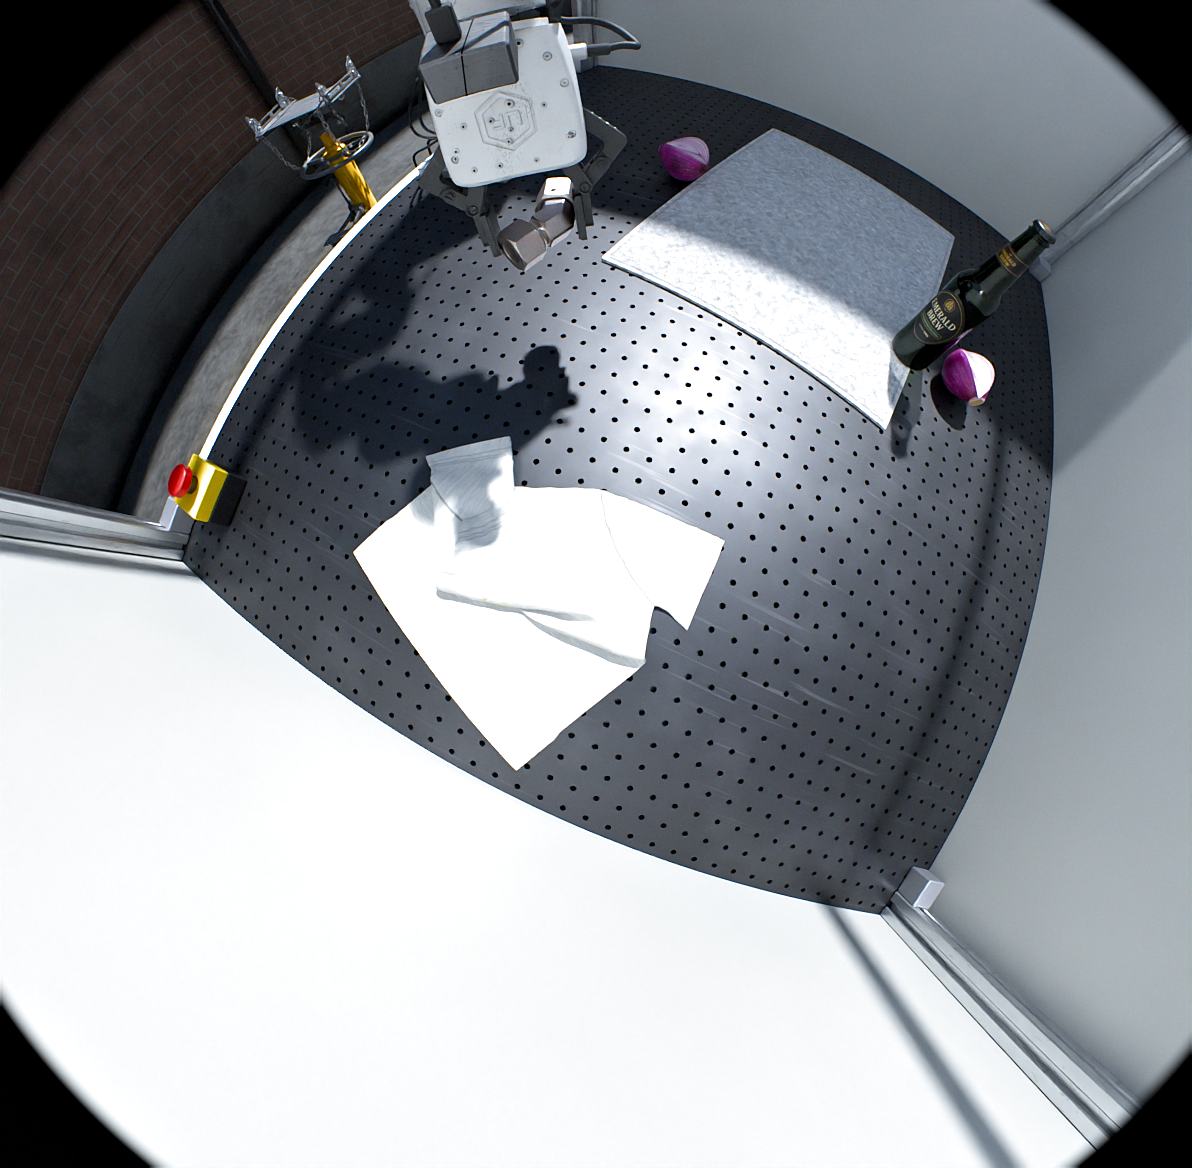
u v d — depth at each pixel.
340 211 1.265
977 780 0.340
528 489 0.352
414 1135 0.051
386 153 1.296
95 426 0.894
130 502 1.180
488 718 0.342
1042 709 0.292
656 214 0.371
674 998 0.167
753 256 0.368
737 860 0.338
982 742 0.345
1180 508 0.161
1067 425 0.340
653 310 0.366
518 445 0.357
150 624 0.216
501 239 0.224
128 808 0.094
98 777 0.090
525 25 0.078
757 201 0.375
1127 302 0.202
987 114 0.202
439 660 0.344
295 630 0.347
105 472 1.043
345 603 0.349
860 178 0.385
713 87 0.403
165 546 0.321
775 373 0.363
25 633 0.094
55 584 0.143
